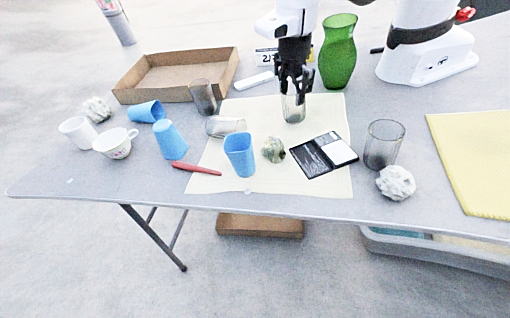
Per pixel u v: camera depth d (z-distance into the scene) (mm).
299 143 673
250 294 1144
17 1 5061
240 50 2814
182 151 713
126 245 1420
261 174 625
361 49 937
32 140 2266
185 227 1430
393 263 1132
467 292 1052
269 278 1174
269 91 861
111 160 760
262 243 1290
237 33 3140
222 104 857
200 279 1225
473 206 489
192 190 629
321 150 630
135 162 736
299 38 551
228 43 2991
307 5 506
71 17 4536
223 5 3940
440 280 1077
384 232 1143
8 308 1341
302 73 616
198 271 1253
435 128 625
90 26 4186
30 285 1386
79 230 1547
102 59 3280
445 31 688
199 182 642
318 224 1306
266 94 853
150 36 3573
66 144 851
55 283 1361
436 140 600
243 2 3871
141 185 671
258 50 964
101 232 1508
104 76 2942
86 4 4980
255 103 829
